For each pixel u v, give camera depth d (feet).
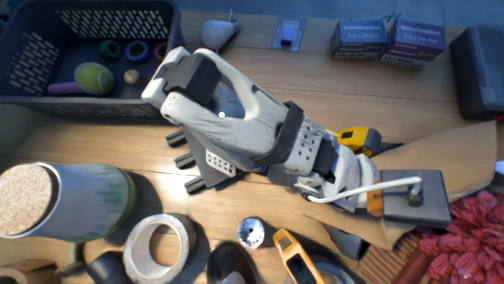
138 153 1.301
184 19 1.637
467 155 0.886
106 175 0.966
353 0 5.049
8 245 1.154
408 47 1.296
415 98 1.367
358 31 1.347
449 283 0.864
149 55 1.492
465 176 0.840
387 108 1.349
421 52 1.307
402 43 1.280
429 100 1.359
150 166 1.272
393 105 1.355
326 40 1.534
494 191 1.034
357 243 0.906
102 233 0.949
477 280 0.731
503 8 4.842
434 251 0.840
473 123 1.301
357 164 0.692
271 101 0.542
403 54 1.354
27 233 0.698
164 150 1.302
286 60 1.489
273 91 1.412
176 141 1.252
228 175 1.155
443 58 1.457
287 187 1.210
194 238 1.083
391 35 1.354
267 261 1.094
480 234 0.728
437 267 0.807
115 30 1.622
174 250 1.122
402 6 4.946
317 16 4.923
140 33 1.484
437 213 0.468
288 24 1.587
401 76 1.421
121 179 1.022
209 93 0.474
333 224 0.915
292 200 1.186
